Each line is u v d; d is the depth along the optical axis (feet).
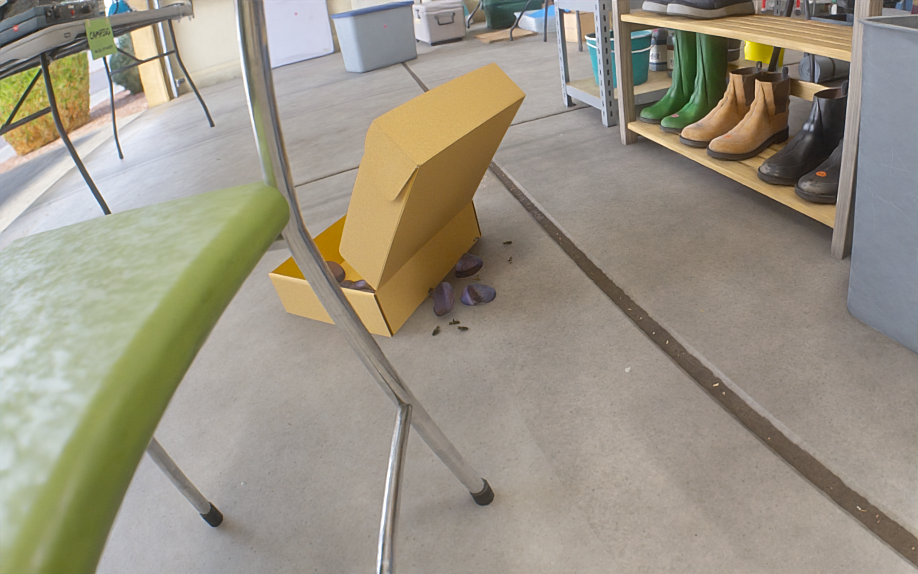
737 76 4.532
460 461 1.528
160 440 1.452
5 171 5.230
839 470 1.859
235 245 0.721
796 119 6.027
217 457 1.510
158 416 0.408
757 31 3.463
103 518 0.232
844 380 2.321
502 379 2.280
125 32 4.834
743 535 1.607
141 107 9.914
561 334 2.610
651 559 1.511
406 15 10.454
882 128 2.196
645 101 5.986
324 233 2.932
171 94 10.074
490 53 10.925
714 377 2.386
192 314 0.549
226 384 1.923
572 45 11.327
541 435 1.994
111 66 11.628
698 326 2.702
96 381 0.327
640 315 2.815
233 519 1.273
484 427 2.001
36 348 0.316
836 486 1.809
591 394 2.234
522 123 5.970
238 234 0.741
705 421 2.110
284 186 0.937
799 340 2.594
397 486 1.062
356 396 2.054
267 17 11.898
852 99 2.836
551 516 1.641
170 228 0.702
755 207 3.971
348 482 1.614
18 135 6.111
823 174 3.515
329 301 1.086
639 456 1.929
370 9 9.523
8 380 0.240
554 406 2.152
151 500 1.151
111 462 0.282
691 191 4.230
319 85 9.095
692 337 2.621
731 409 2.201
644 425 2.081
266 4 11.774
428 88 8.036
